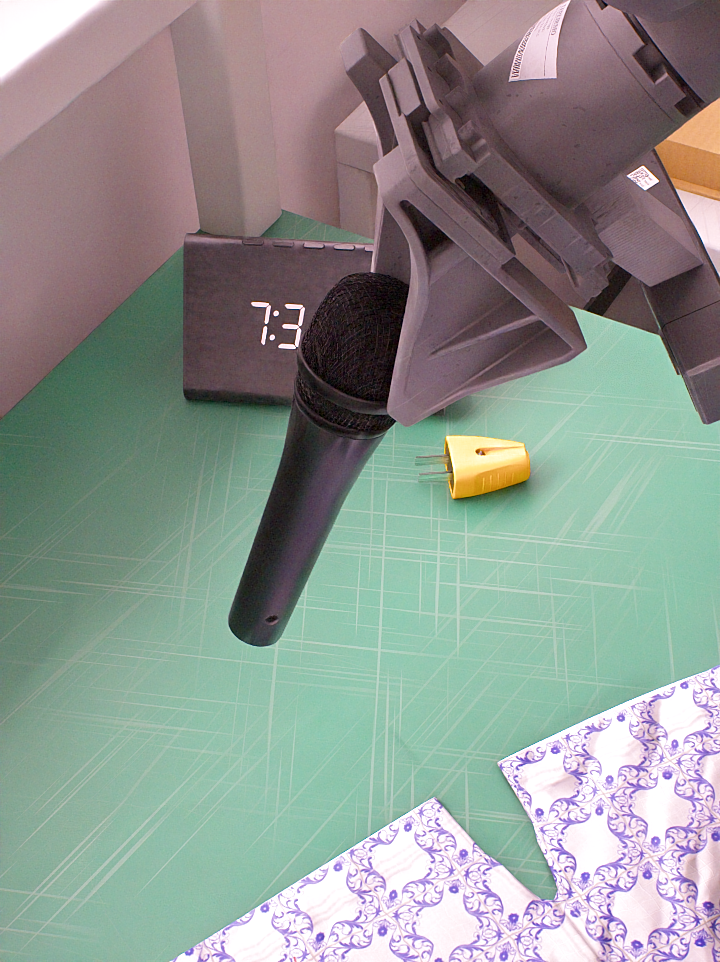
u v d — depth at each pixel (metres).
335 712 0.758
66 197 0.979
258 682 0.772
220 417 0.902
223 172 0.972
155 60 1.010
